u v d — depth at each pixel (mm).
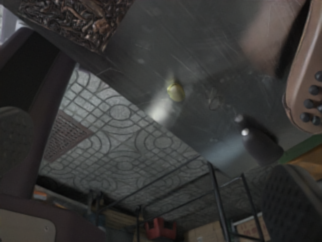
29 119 91
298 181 64
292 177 67
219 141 356
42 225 139
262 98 296
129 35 221
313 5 179
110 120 1403
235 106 304
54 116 542
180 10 206
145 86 269
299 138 371
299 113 211
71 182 1905
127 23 211
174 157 1734
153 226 2820
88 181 1905
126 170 1815
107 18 186
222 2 201
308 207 54
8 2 179
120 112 1362
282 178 74
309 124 213
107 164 1738
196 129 331
